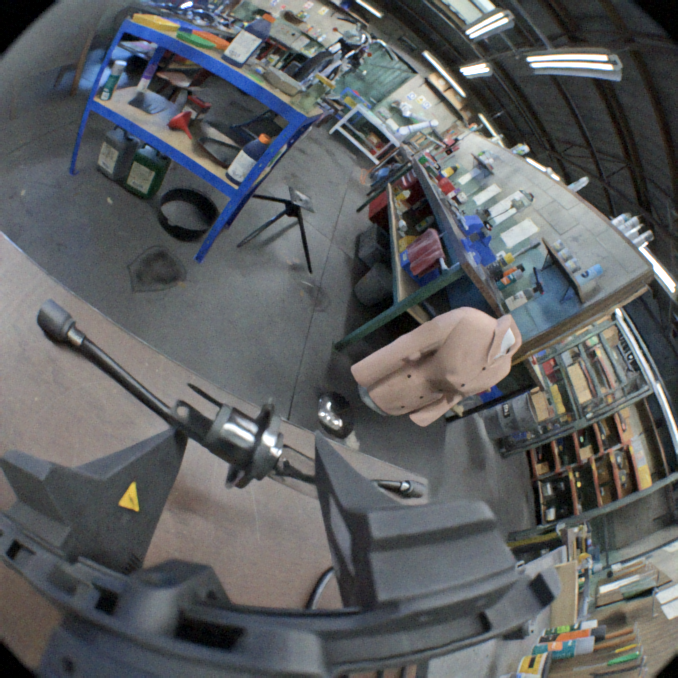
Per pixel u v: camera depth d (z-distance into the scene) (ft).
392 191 8.502
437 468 6.343
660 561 2.238
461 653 0.753
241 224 5.231
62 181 2.472
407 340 3.266
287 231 6.234
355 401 5.370
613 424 10.657
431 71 13.753
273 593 0.501
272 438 0.339
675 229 5.532
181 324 3.531
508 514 8.463
